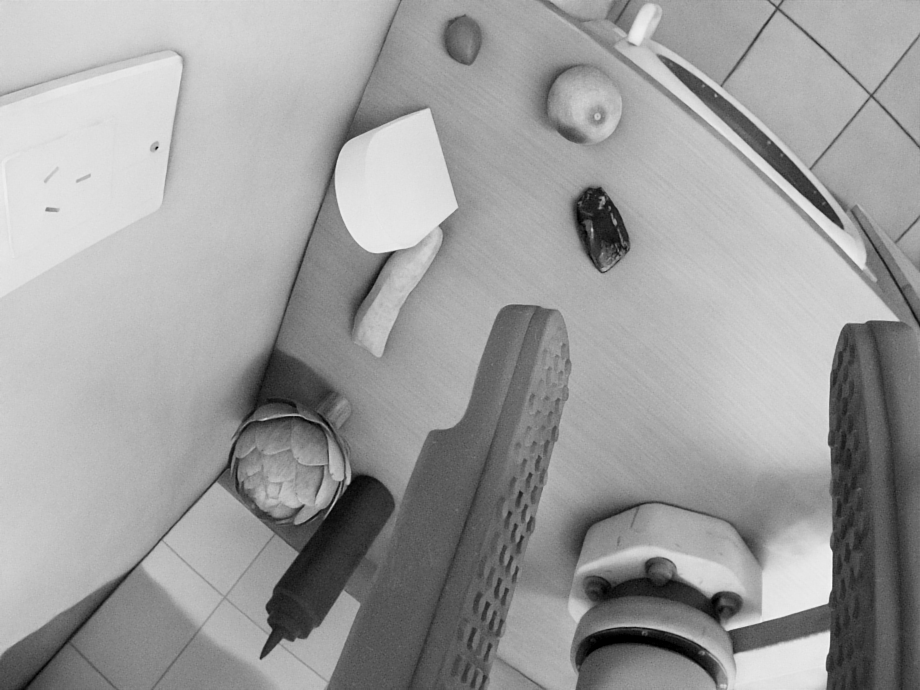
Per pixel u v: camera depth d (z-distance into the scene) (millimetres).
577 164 328
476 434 80
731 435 369
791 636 323
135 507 453
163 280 294
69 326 237
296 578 475
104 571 466
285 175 352
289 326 519
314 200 422
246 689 520
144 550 547
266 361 564
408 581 69
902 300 609
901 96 812
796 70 891
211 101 236
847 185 943
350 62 328
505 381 85
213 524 615
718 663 344
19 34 129
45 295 209
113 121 177
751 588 381
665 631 353
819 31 835
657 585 399
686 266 328
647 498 431
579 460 444
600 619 386
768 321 318
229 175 291
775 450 357
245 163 298
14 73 136
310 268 470
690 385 366
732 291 321
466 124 347
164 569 556
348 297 467
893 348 63
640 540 402
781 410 342
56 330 229
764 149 756
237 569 596
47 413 256
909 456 54
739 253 308
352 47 318
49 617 396
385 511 564
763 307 316
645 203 321
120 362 300
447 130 354
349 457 491
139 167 207
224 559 596
